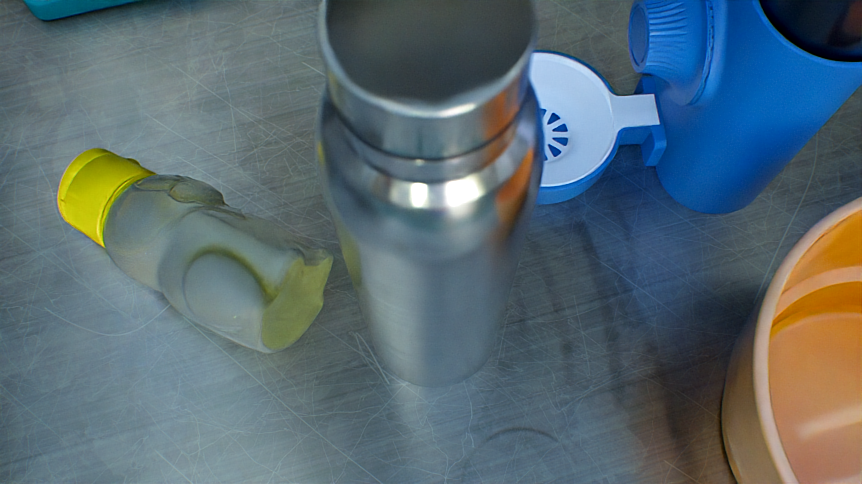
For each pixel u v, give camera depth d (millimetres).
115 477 416
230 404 429
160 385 433
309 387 432
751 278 451
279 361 437
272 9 521
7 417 428
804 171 474
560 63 477
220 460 419
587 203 469
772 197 469
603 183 473
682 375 432
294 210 469
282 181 476
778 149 387
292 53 508
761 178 421
